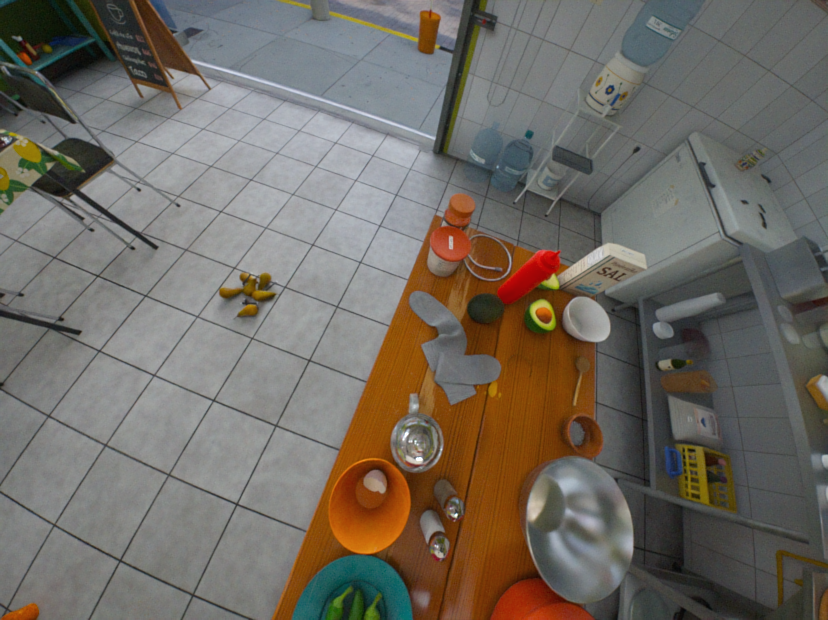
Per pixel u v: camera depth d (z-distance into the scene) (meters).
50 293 1.267
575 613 0.296
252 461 1.125
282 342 1.362
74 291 1.293
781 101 1.158
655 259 1.455
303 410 1.244
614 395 1.527
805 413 0.705
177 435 1.117
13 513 0.888
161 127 1.884
